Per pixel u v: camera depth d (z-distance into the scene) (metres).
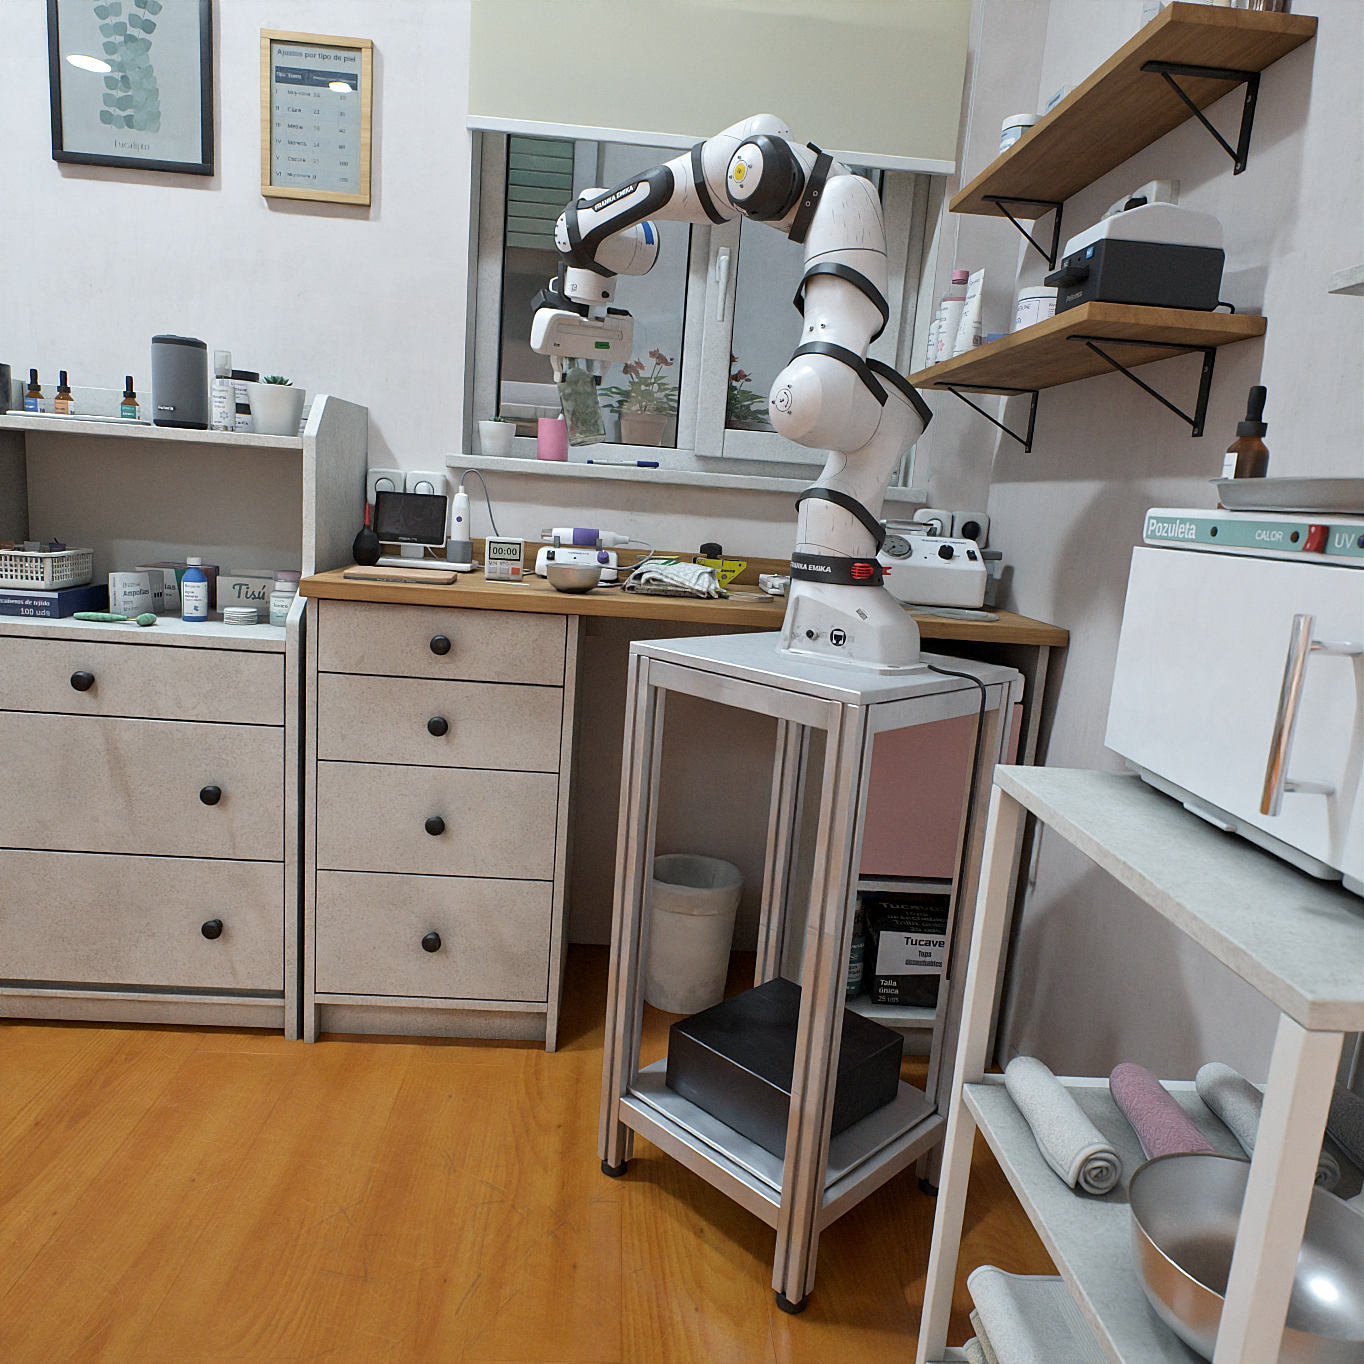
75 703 1.739
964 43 2.026
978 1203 1.563
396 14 1.979
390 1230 1.418
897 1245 1.461
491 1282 1.339
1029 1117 0.931
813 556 1.364
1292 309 1.225
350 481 1.999
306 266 2.055
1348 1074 1.033
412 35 1.987
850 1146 1.435
